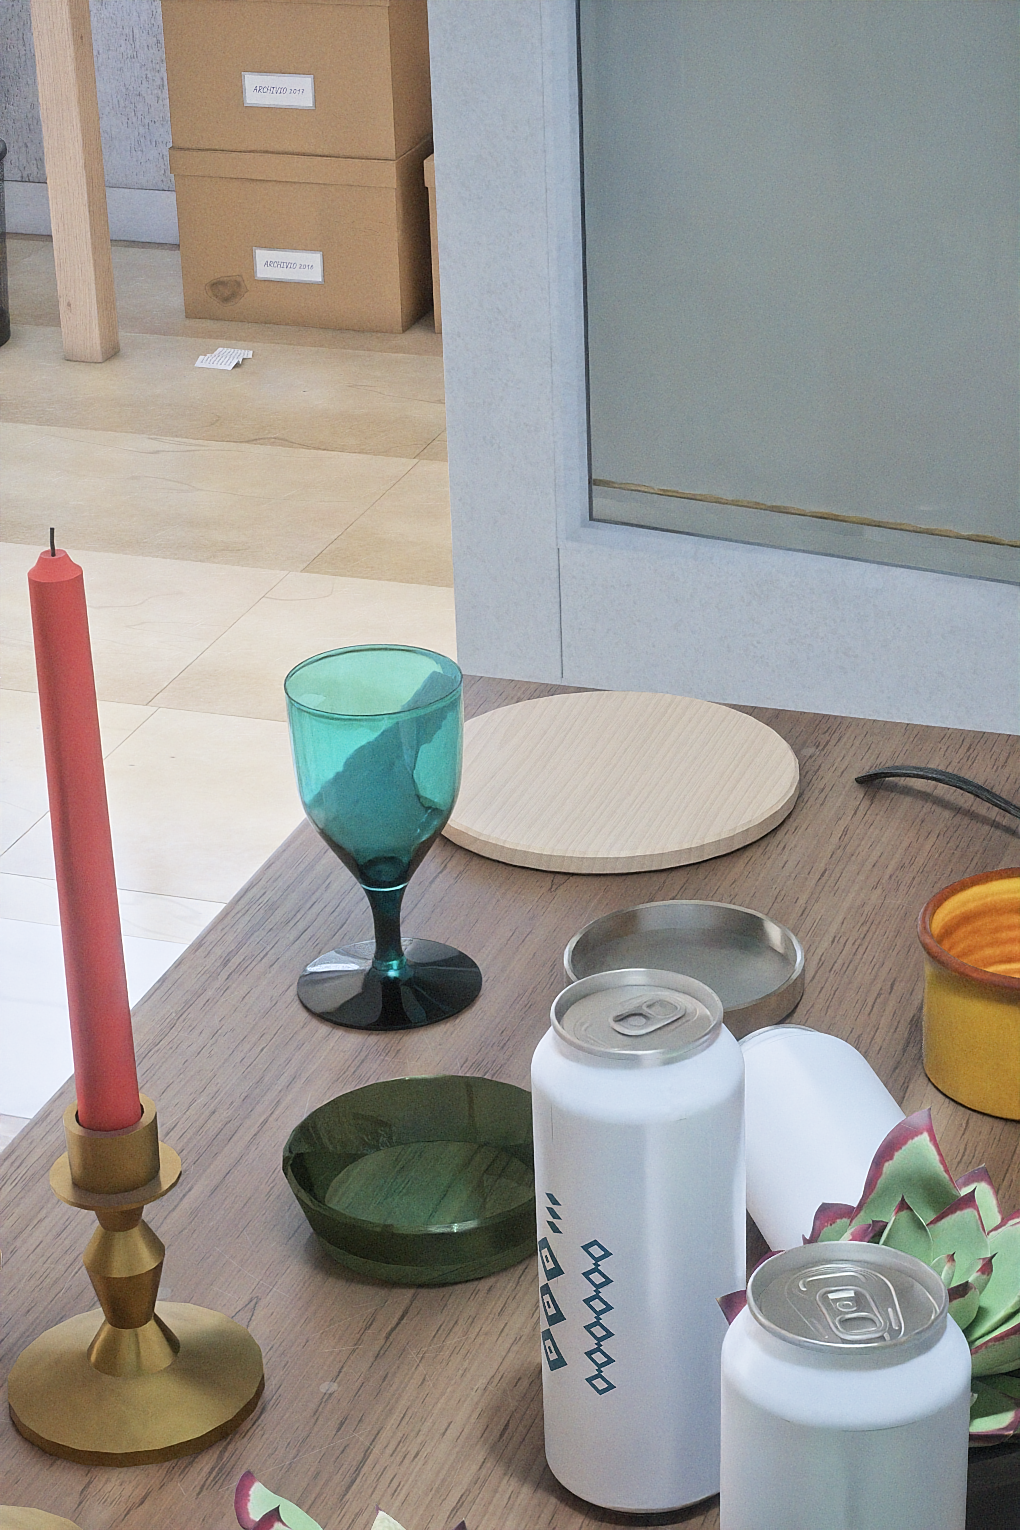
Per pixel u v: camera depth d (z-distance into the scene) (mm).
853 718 1609
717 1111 995
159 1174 1086
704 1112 991
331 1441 1096
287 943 1416
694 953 1388
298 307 4721
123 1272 1091
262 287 4726
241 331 4720
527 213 2175
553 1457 1062
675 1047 985
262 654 3644
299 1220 1219
